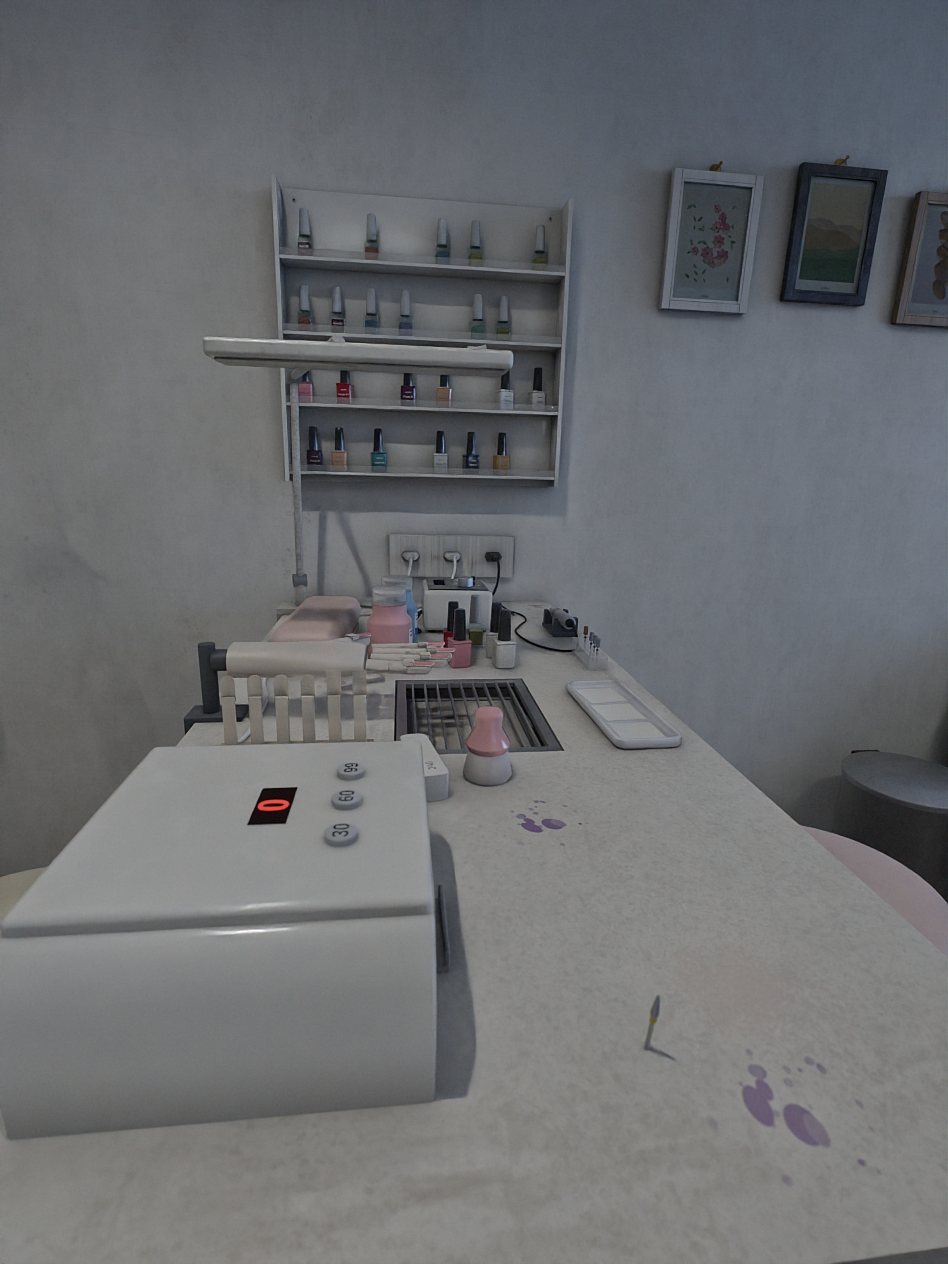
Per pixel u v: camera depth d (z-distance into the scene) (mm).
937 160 1263
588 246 1228
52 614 1282
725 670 1493
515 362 1260
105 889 276
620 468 1344
